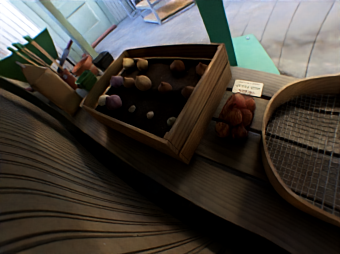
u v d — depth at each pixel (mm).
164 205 595
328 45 611
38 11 1583
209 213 516
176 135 337
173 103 454
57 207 173
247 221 296
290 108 367
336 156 284
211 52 444
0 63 923
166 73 536
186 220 535
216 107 459
